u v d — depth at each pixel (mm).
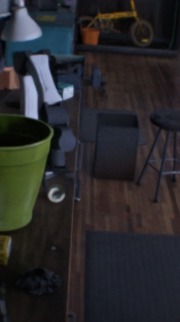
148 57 8150
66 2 6227
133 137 4274
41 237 1770
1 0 5050
